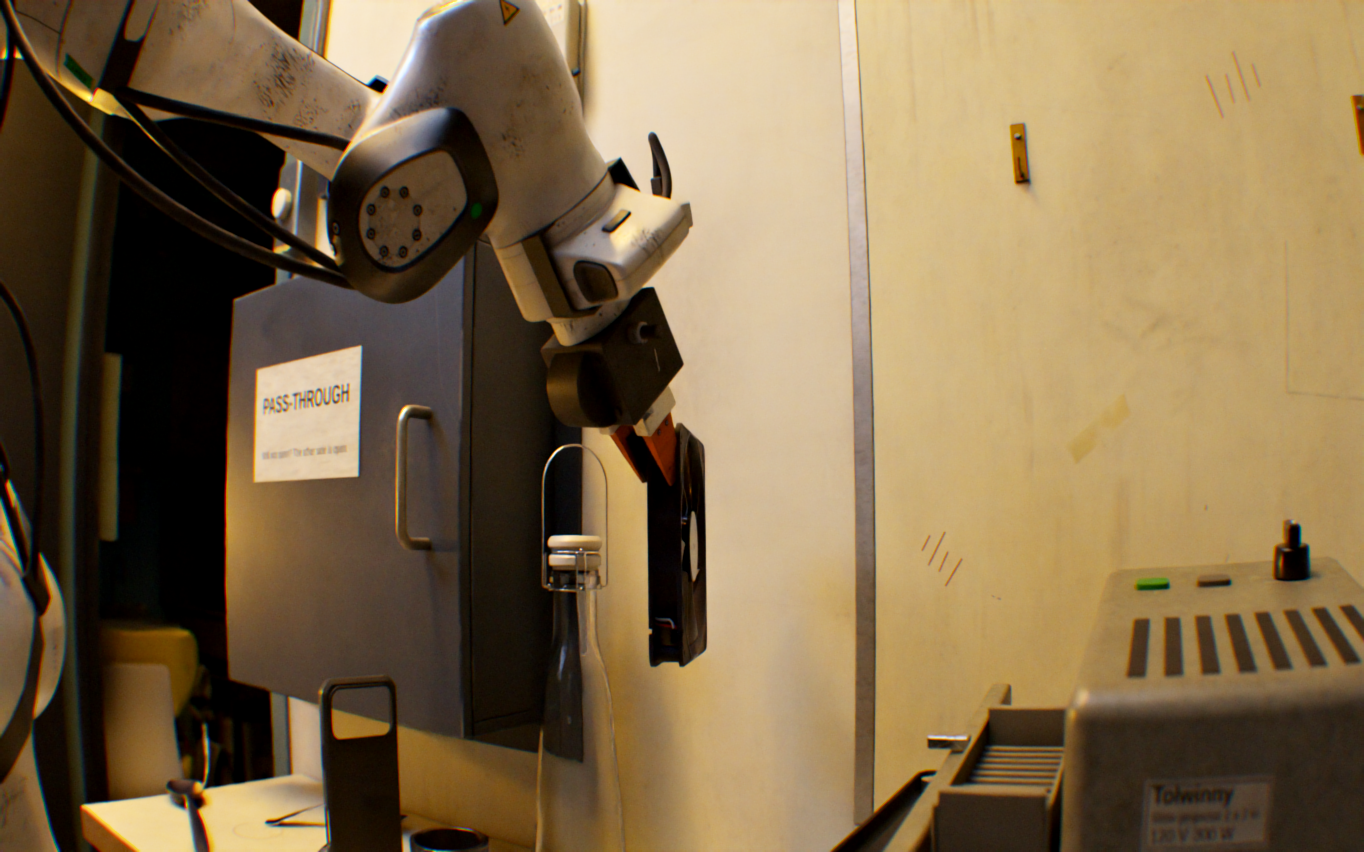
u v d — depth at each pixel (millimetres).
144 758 2355
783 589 836
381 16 1190
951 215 760
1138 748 332
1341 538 573
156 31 454
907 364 774
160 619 3470
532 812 969
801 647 824
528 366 936
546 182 553
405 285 542
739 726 850
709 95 905
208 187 498
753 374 864
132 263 3533
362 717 1120
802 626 825
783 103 863
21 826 371
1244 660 332
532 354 943
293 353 994
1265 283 617
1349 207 576
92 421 1878
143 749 2360
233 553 1046
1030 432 717
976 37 753
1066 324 705
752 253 871
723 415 877
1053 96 716
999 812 386
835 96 835
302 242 545
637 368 611
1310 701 293
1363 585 560
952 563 745
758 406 859
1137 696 335
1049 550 703
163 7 453
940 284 763
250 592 1021
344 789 781
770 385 854
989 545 729
